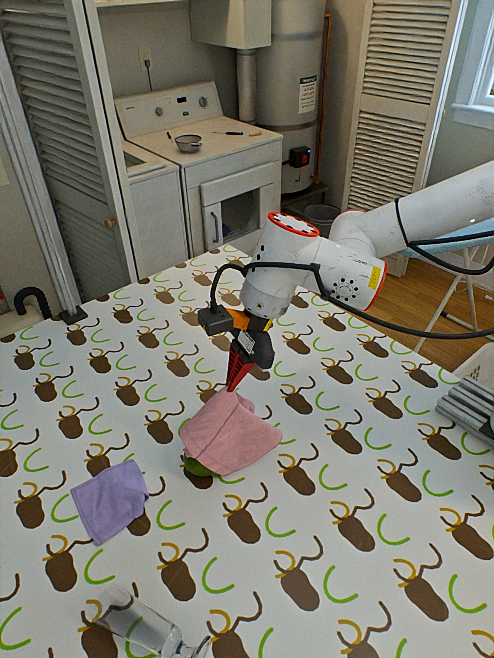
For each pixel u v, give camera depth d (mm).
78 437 975
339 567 760
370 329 1238
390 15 2370
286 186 3204
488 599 719
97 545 795
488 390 1019
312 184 3452
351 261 652
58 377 1115
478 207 644
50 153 1624
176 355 1170
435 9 2225
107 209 1523
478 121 2605
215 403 818
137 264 1643
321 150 3449
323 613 708
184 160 2287
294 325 1257
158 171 2181
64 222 1826
